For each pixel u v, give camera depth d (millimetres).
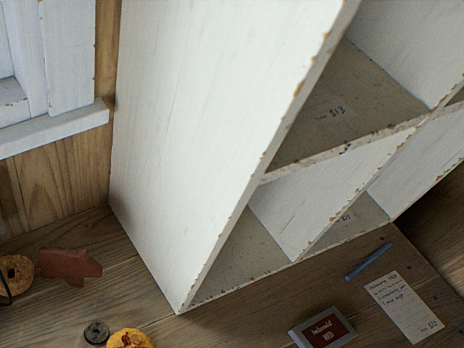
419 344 686
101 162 697
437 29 382
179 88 426
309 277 738
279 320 706
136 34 457
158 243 654
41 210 744
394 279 733
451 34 373
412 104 424
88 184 735
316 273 741
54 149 624
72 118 551
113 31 490
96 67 525
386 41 430
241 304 719
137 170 612
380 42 436
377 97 428
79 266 653
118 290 733
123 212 745
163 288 716
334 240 746
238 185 404
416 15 393
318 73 285
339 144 402
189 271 591
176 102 442
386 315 707
